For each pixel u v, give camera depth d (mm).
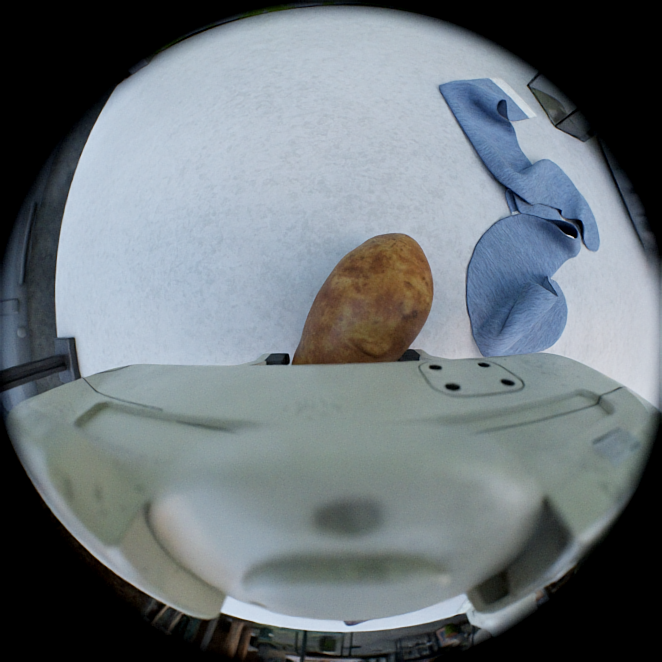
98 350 161
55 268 281
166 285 148
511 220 126
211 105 120
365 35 96
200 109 121
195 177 134
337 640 1915
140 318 153
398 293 90
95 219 139
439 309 144
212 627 1294
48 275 262
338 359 97
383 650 2365
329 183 134
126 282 149
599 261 125
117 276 148
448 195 131
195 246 143
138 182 134
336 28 94
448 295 142
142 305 151
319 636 1836
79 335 160
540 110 98
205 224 140
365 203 135
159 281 148
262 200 137
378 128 124
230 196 137
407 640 2027
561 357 63
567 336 141
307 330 112
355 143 127
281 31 95
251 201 137
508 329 118
